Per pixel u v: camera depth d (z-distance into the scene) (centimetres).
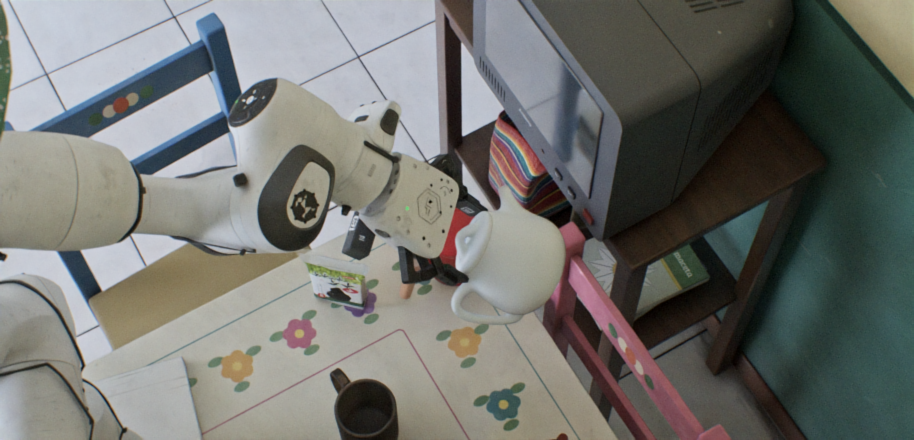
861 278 209.0
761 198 197.0
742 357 264.1
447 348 190.4
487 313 193.0
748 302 240.0
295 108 142.1
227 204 143.0
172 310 227.8
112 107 197.1
